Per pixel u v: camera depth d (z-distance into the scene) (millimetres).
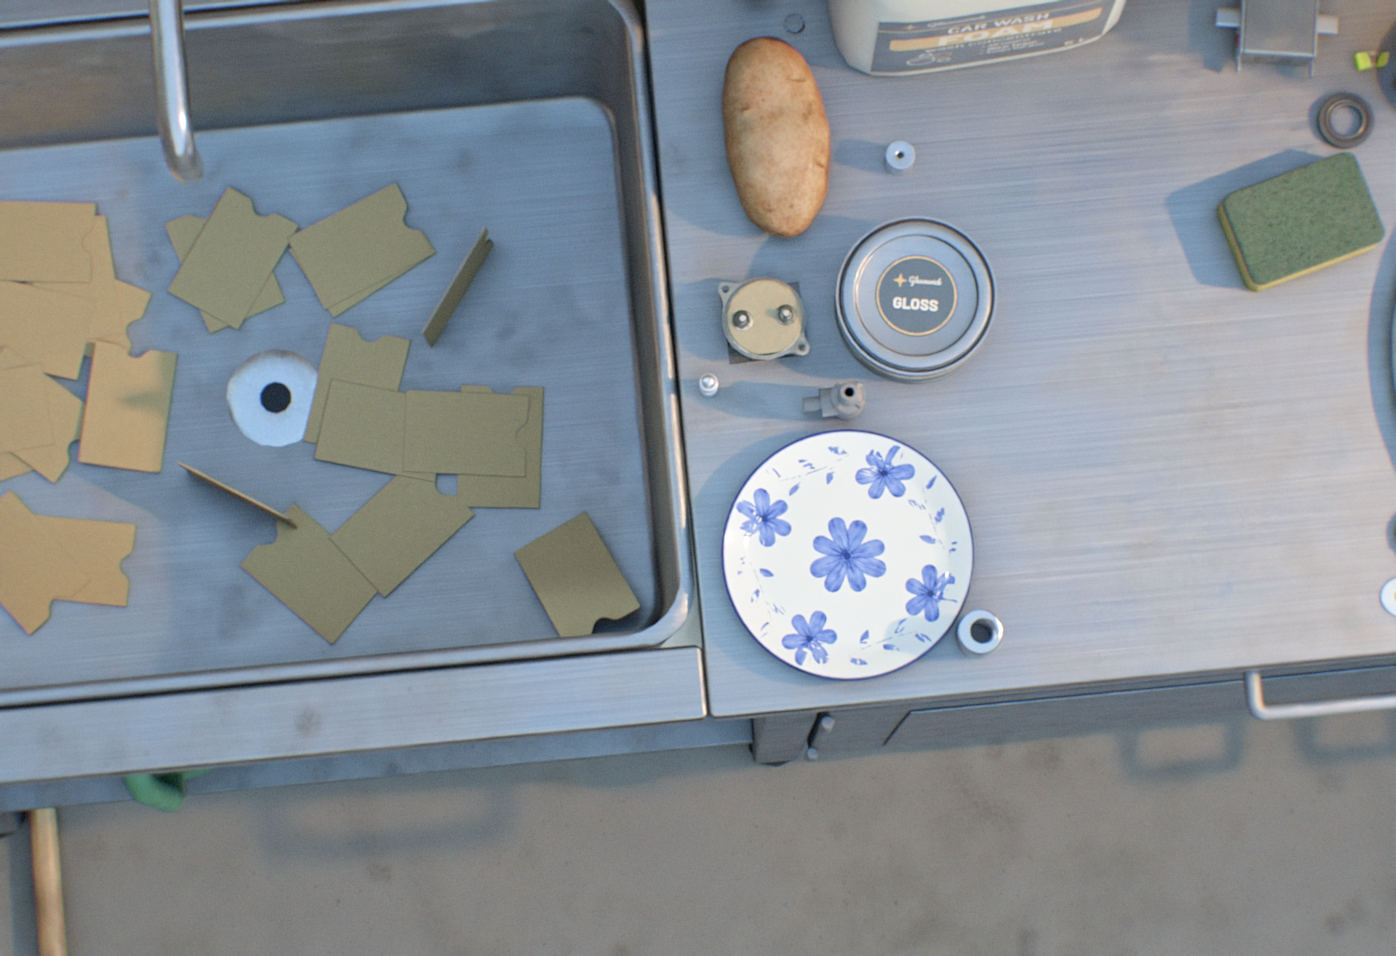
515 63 2815
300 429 2882
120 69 2734
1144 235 2641
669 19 2658
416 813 3468
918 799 3471
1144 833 3468
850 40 2582
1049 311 2634
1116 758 3476
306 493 2878
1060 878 3463
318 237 2895
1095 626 2608
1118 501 2619
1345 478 2621
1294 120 2650
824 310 2634
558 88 2892
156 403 2882
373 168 2907
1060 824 3468
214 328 2890
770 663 2605
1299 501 2619
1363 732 3479
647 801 3470
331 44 2724
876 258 2596
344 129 2911
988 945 3455
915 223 2595
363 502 2877
